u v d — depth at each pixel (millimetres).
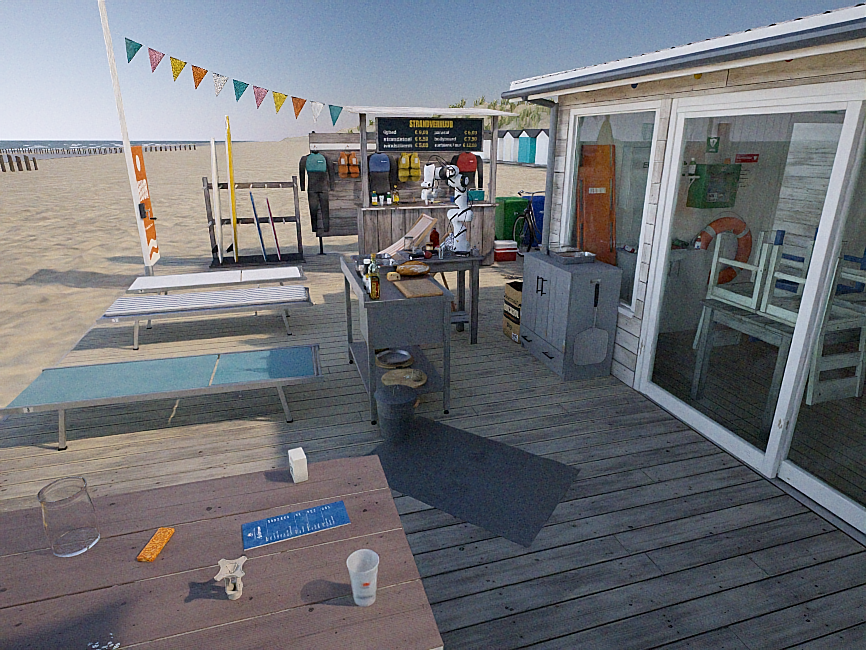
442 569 2390
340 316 5828
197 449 3316
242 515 1601
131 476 3049
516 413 3759
